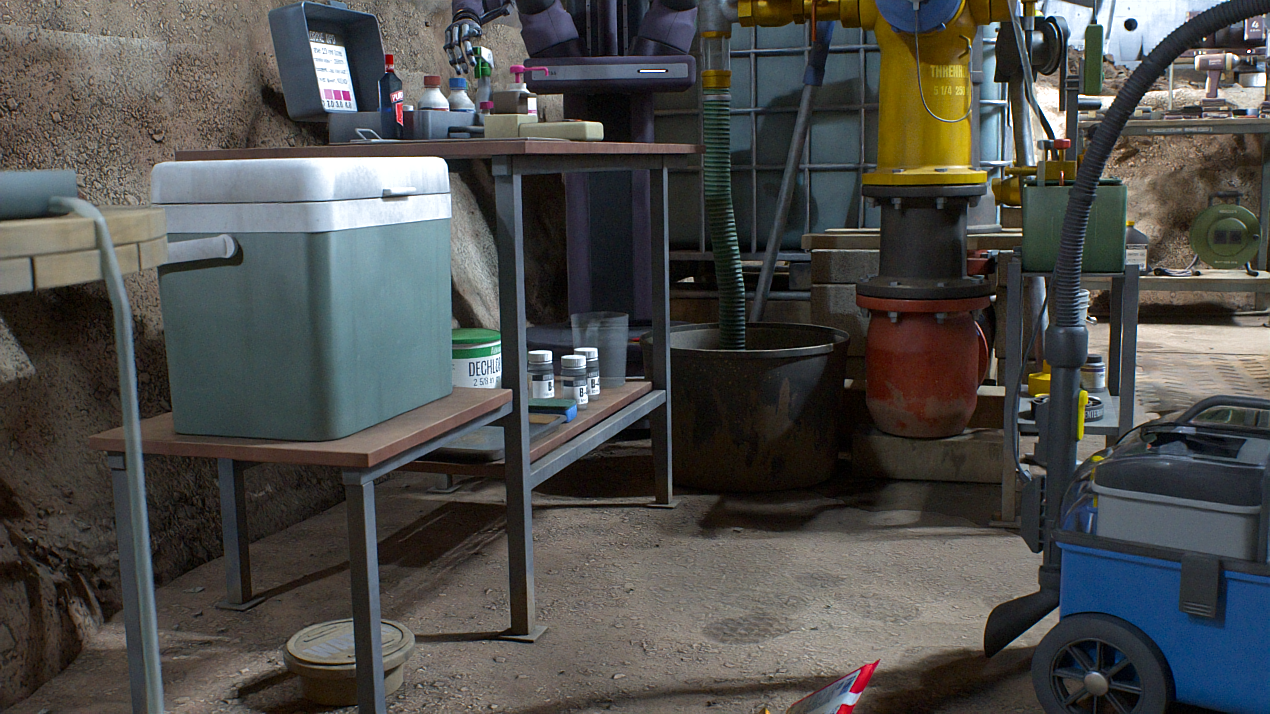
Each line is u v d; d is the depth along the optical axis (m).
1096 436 3.279
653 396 2.590
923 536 2.451
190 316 1.549
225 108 3.007
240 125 3.063
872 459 2.890
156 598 2.180
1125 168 5.853
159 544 2.300
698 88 4.019
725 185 2.969
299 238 1.484
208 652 1.931
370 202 1.576
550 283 4.478
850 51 3.878
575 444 2.164
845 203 3.952
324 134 3.395
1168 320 5.499
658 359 2.654
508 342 1.899
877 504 2.682
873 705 1.699
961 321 2.797
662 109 4.088
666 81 3.298
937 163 2.738
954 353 2.783
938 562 2.294
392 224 1.634
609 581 2.223
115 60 2.718
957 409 2.810
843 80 3.898
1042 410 1.750
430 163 1.736
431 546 2.449
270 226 1.491
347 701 1.724
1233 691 1.469
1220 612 1.467
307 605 2.132
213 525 2.444
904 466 2.873
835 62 3.897
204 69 2.967
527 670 1.840
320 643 1.778
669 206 4.129
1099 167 1.645
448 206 1.784
